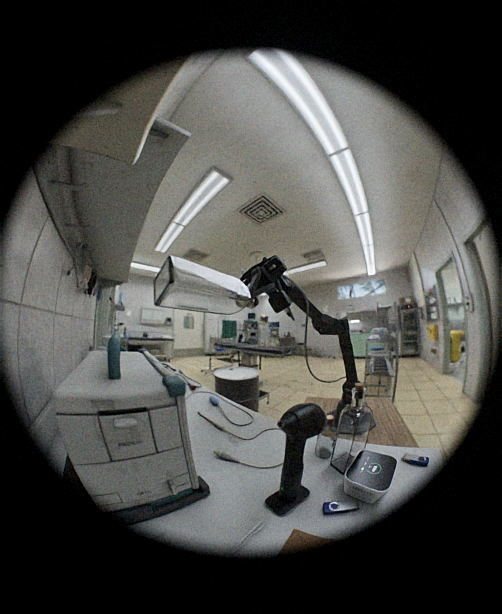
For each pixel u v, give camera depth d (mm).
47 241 150
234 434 309
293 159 1245
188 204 1894
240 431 330
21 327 95
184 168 1330
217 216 2308
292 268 4492
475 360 542
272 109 694
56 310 244
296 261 4064
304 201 1913
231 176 1530
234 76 390
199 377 3329
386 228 2111
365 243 2683
